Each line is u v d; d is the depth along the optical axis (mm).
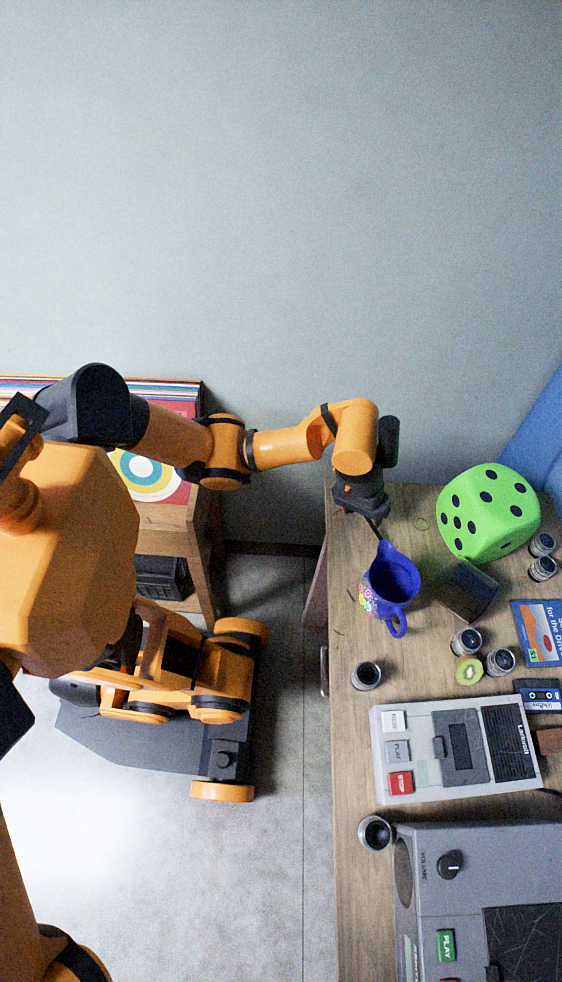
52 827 1137
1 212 705
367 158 653
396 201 711
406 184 686
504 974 398
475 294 857
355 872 541
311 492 1455
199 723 1237
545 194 682
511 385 1058
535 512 778
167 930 1023
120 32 510
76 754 1271
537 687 717
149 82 561
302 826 1221
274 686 1487
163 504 1178
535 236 746
